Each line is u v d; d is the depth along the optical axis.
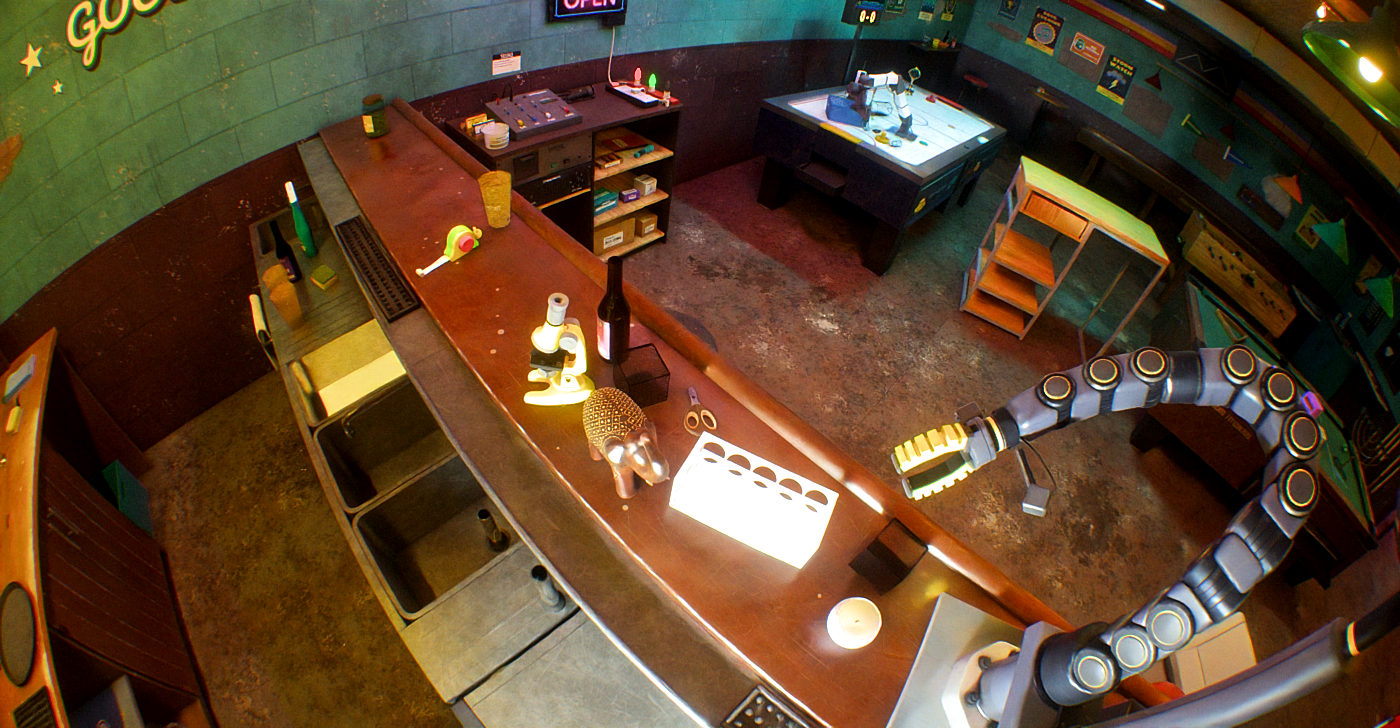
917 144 3.005
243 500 1.445
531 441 0.819
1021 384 2.685
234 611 1.126
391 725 1.080
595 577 0.695
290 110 1.427
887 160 2.652
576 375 0.896
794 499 0.770
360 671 1.176
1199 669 0.843
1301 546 1.512
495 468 0.794
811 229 3.484
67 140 0.624
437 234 1.174
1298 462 0.246
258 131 1.357
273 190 1.542
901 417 2.382
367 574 0.801
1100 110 5.327
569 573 0.692
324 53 1.409
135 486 1.161
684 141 3.419
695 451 0.755
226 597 1.147
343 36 1.430
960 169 3.137
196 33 0.924
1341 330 3.014
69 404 0.862
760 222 3.440
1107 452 2.383
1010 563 1.852
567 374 0.857
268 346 1.345
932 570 0.746
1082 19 4.876
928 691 0.582
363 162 1.398
